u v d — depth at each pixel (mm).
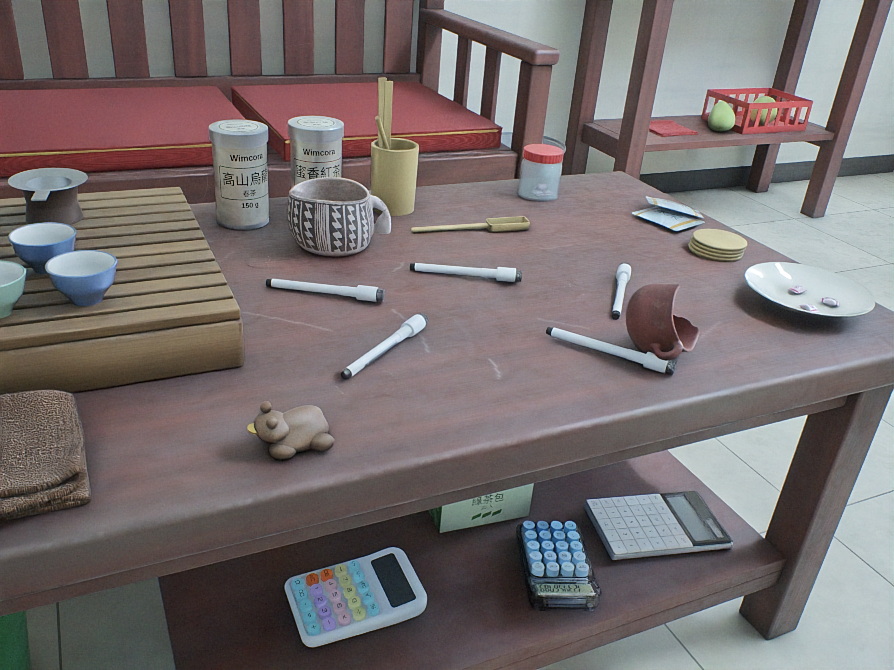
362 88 2113
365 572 992
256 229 1078
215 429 682
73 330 687
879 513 1430
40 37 1926
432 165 1774
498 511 1110
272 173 1631
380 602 952
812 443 1029
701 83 2811
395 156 1116
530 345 849
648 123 2341
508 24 2408
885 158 3392
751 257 1114
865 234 2727
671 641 1146
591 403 758
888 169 3433
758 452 1567
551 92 2579
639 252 1102
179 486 615
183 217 930
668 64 2716
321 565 1025
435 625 954
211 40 2086
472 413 730
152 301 743
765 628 1154
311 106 1903
